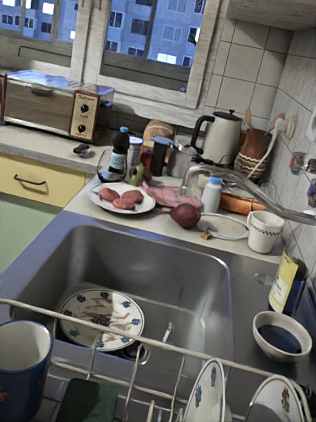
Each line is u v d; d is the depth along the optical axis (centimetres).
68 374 55.7
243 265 91.7
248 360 63.9
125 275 97.4
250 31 170.4
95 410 46.0
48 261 80.5
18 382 42.9
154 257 95.4
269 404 41.4
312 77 119.1
